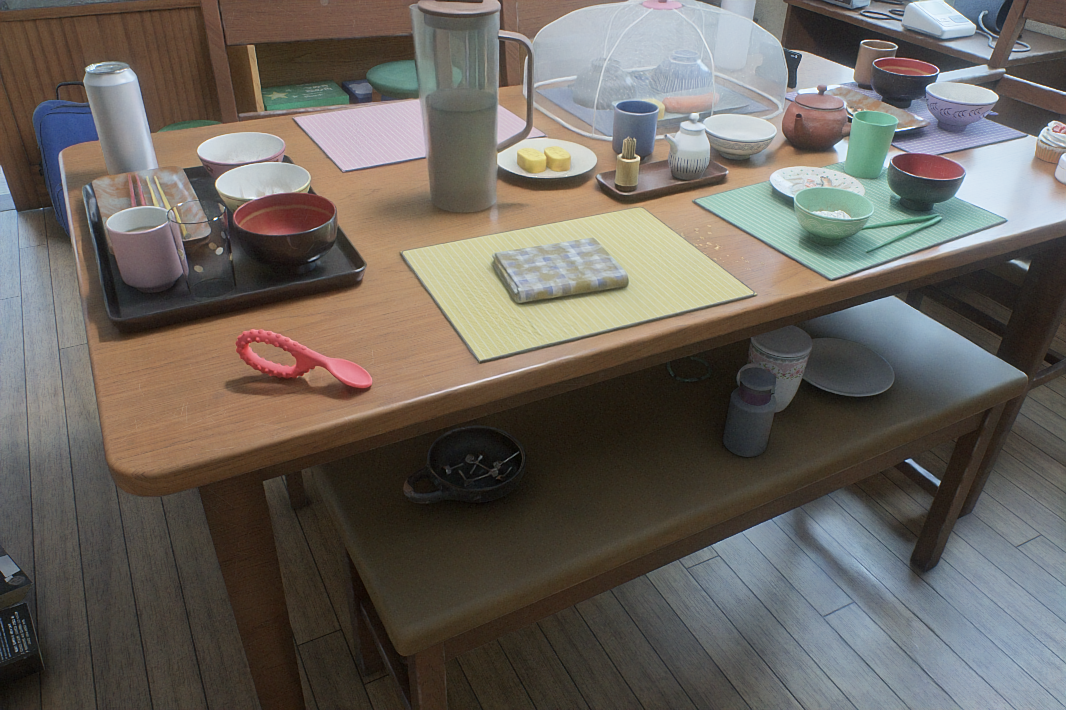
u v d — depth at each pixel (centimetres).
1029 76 211.9
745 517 117.0
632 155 120.4
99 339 88.9
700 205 119.8
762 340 119.5
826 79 172.1
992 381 132.3
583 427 120.4
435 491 109.0
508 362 87.4
